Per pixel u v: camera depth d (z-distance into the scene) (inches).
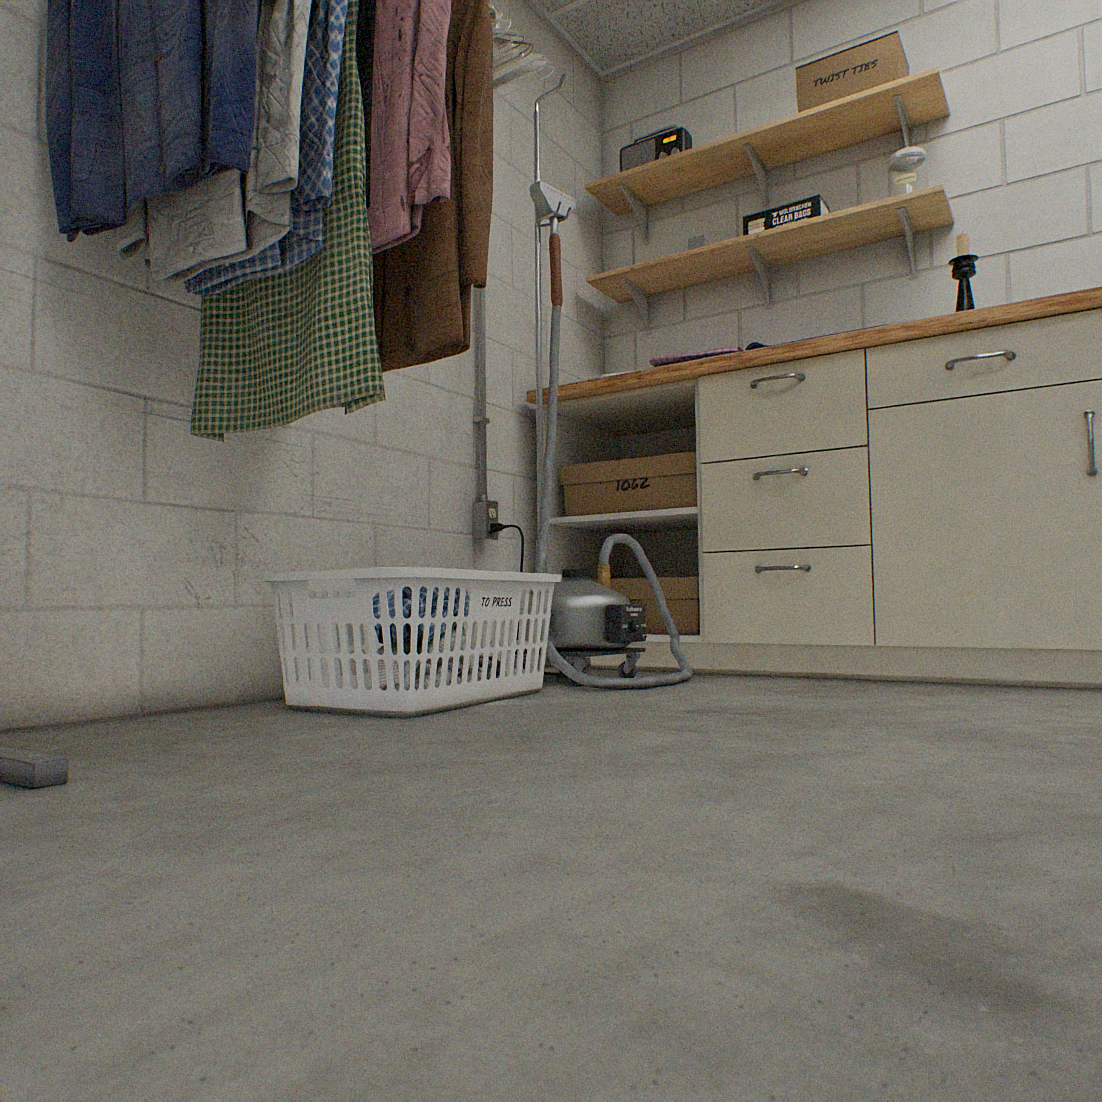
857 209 94.19
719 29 115.33
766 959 18.21
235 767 40.61
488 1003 16.33
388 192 60.05
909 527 78.42
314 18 49.83
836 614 81.78
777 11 110.90
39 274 55.46
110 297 59.53
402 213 59.39
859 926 20.00
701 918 20.61
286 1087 13.55
